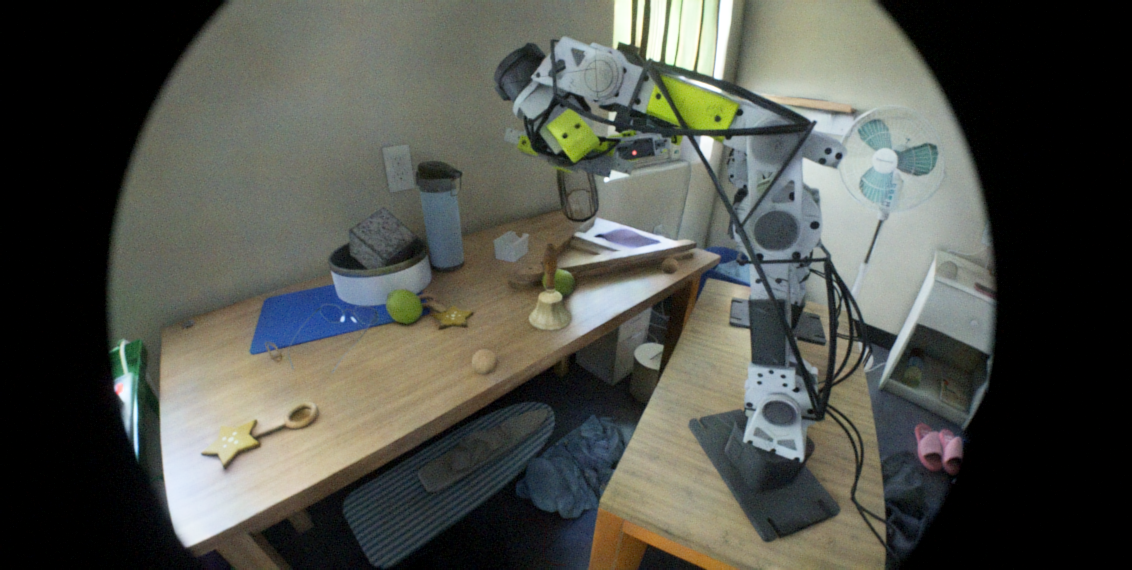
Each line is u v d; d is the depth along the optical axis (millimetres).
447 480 1171
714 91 389
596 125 1385
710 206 2294
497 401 1556
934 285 1292
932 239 1539
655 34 1523
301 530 1037
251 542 421
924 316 1350
